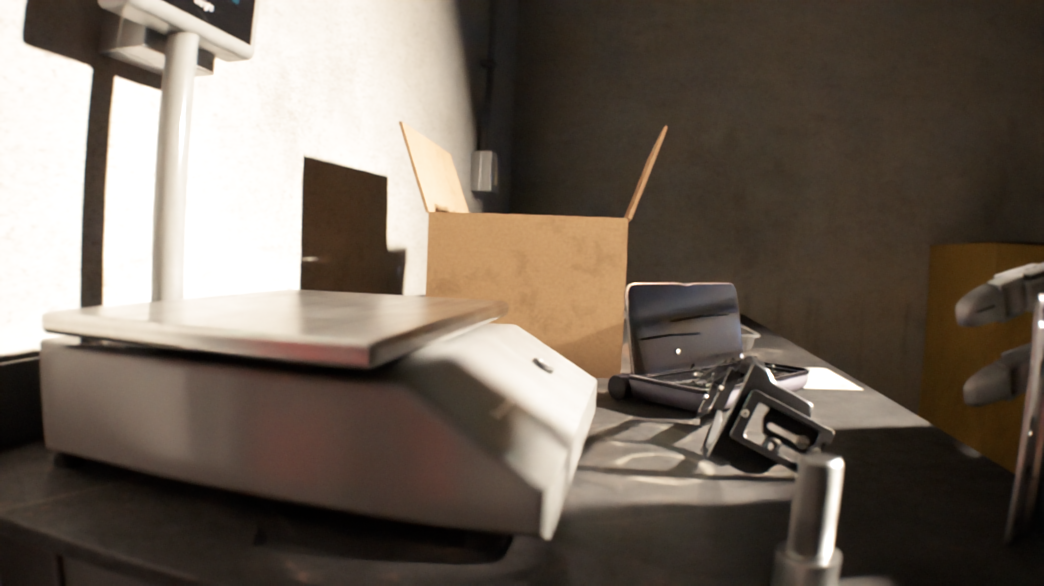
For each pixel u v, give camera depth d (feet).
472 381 1.271
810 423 1.462
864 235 6.747
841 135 6.756
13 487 1.091
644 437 1.821
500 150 6.857
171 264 1.653
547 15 7.298
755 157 6.940
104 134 1.706
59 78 1.514
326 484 1.082
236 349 1.069
